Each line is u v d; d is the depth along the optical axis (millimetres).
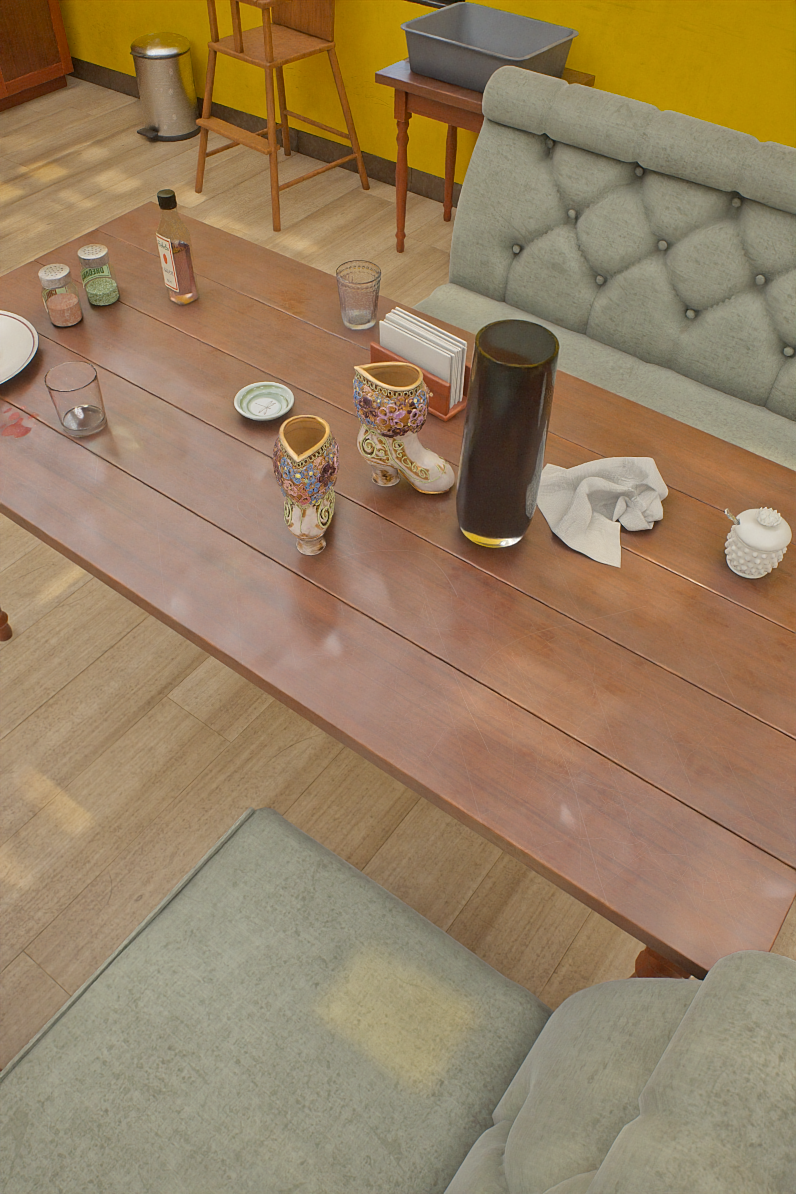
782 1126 671
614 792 1022
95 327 1613
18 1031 1532
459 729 1074
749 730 1079
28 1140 1066
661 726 1081
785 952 1645
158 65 3640
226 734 1932
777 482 1372
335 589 1214
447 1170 1065
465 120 2781
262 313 1649
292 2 3190
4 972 1596
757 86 2598
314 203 3518
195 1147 1057
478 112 2675
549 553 1265
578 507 1277
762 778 1036
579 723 1082
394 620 1181
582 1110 847
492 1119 1105
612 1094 838
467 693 1108
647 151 1949
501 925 1672
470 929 1666
